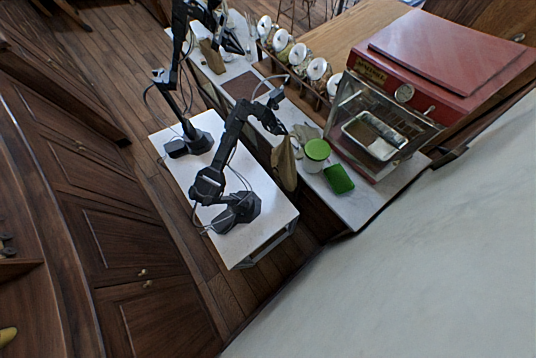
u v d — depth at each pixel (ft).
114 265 2.936
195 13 2.035
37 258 2.394
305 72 3.684
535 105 2.245
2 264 2.159
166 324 3.075
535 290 0.542
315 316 1.420
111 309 2.489
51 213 2.749
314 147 2.726
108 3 10.624
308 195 3.933
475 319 0.570
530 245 0.661
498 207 0.943
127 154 6.661
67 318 2.245
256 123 3.620
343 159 3.281
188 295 4.055
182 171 3.604
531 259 0.619
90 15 10.065
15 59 4.452
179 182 3.496
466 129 4.478
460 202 1.255
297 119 3.697
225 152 1.872
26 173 3.006
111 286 2.717
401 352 0.644
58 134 4.151
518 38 3.702
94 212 3.338
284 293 3.589
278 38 3.459
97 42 9.245
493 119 3.013
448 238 0.985
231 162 3.728
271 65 4.086
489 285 0.627
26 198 2.795
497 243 0.750
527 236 0.698
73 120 5.213
